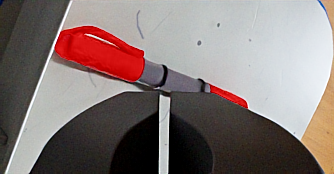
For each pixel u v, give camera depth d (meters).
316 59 0.313
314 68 0.315
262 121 0.128
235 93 0.282
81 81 0.228
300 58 0.305
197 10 0.252
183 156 0.132
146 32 0.239
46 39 0.183
